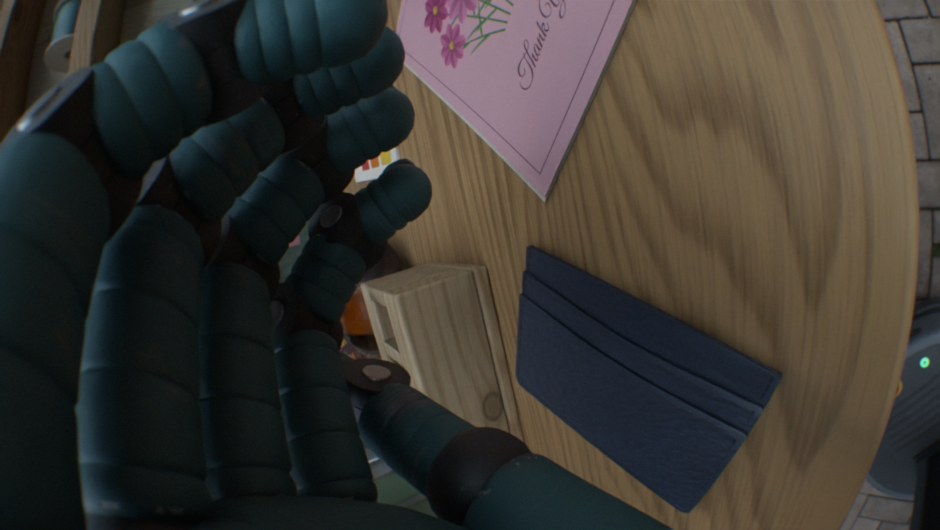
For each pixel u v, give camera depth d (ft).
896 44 1.152
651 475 0.379
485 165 0.535
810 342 0.229
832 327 0.210
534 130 0.425
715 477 0.302
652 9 0.265
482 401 0.603
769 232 0.246
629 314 0.371
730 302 0.289
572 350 0.447
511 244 0.535
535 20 0.369
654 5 0.262
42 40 0.584
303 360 0.206
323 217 0.259
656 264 0.348
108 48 0.821
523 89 0.419
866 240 0.177
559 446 0.571
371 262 0.281
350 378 0.254
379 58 0.169
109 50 0.837
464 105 0.523
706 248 0.299
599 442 0.446
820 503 0.215
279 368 0.199
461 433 0.214
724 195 0.272
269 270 0.207
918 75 1.089
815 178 0.202
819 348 0.222
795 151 0.210
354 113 0.218
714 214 0.284
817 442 0.224
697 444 0.317
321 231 0.254
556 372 0.485
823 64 0.168
